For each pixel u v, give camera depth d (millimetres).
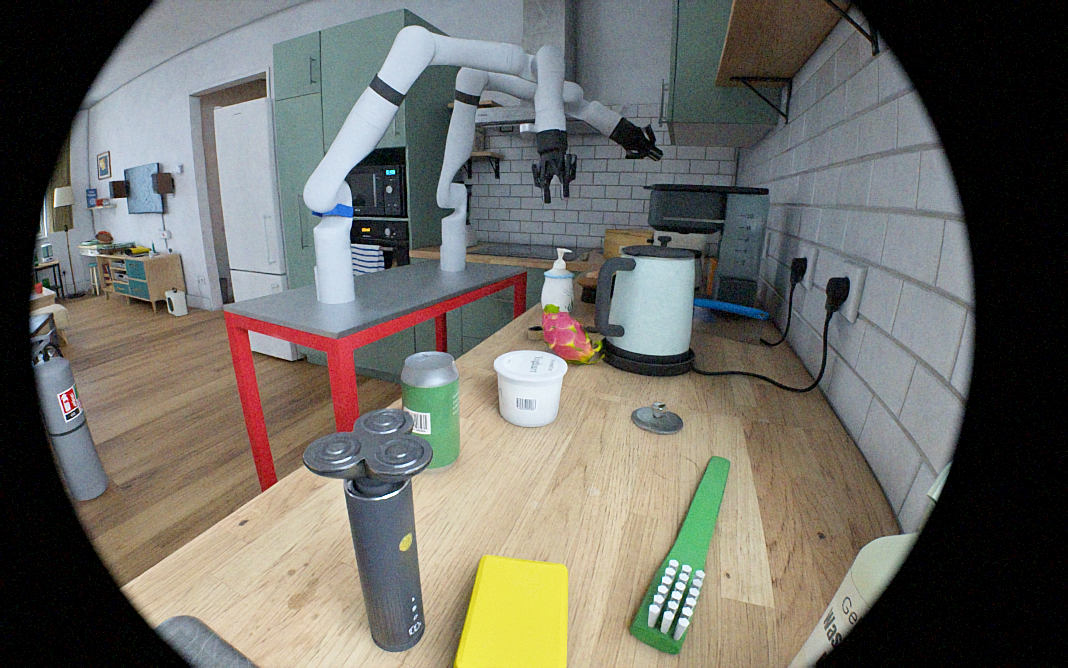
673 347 688
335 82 2203
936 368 322
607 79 2195
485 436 509
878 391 438
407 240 2286
